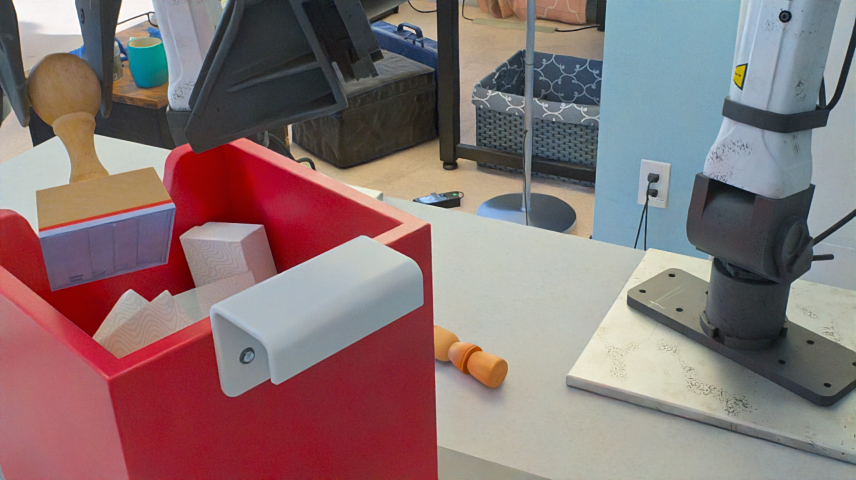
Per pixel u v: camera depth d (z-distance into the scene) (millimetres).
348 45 484
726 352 824
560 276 961
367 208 574
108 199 463
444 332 841
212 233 652
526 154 2777
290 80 477
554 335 877
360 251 496
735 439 756
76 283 531
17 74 493
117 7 508
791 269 762
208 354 474
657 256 968
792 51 698
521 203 2916
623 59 2265
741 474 723
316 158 3303
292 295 463
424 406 609
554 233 1034
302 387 527
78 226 454
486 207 2914
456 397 806
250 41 465
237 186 670
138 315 559
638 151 2351
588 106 2943
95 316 639
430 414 616
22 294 501
